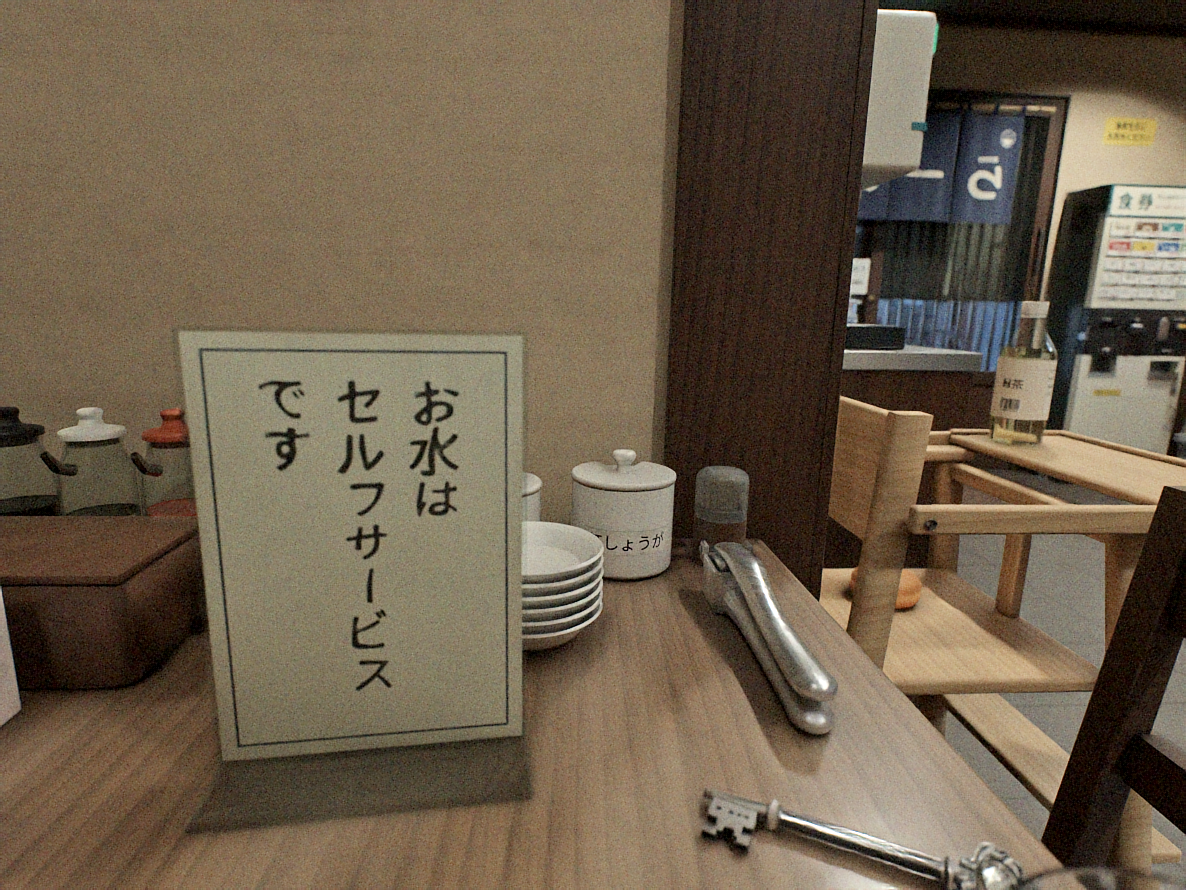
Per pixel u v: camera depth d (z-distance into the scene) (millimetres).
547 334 572
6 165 518
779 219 553
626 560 495
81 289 540
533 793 282
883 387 1274
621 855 251
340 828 261
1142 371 3662
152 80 513
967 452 1025
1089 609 2163
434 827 262
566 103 535
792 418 589
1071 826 532
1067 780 542
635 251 563
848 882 241
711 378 577
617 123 541
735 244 555
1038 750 976
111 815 265
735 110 534
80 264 536
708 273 559
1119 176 3753
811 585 624
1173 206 3485
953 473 1025
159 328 550
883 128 1230
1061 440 1038
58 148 518
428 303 560
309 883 236
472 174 542
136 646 351
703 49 523
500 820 266
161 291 544
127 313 546
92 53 506
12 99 509
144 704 337
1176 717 1586
